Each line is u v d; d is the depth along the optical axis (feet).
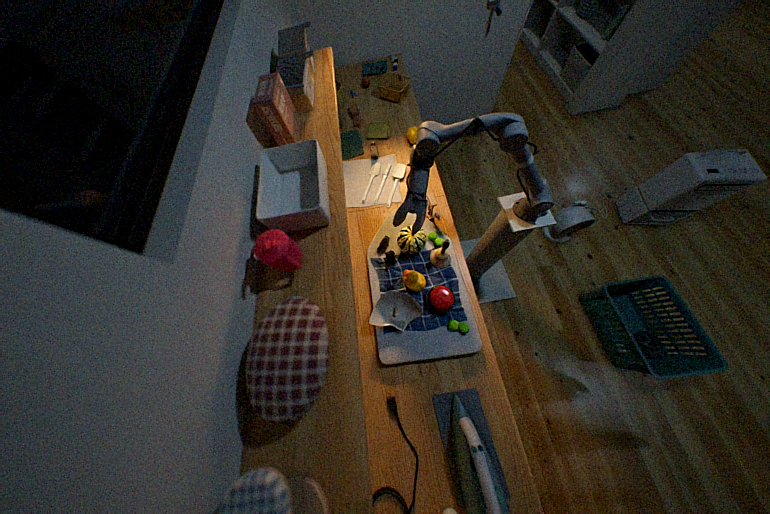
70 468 0.633
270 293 1.581
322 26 4.547
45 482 0.588
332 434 1.216
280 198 1.897
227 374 1.229
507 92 8.050
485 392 2.429
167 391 0.915
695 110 6.767
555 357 4.780
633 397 4.369
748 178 4.040
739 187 4.186
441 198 3.451
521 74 8.326
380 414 2.469
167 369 0.929
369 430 2.425
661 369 4.052
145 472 0.800
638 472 3.967
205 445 1.037
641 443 4.105
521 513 2.044
